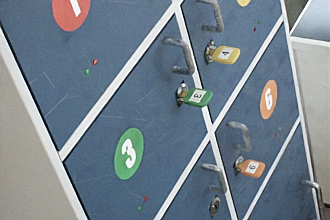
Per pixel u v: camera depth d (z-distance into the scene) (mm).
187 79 967
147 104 898
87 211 831
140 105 885
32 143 759
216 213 1096
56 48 742
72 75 770
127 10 832
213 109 1041
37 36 716
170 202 985
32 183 815
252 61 1123
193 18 955
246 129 1072
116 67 832
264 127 1196
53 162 769
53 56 741
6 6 676
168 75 927
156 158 935
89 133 811
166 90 929
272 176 1256
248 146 1090
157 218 963
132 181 898
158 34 897
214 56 993
